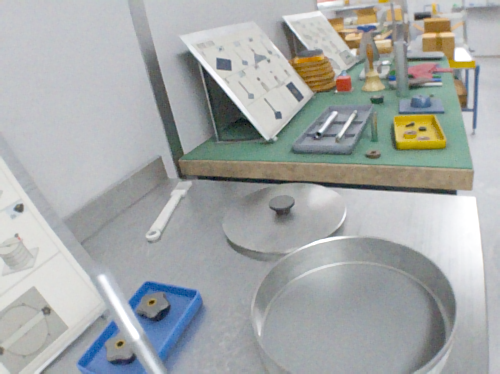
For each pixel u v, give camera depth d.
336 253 0.412
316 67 1.183
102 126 0.663
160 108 0.803
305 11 1.593
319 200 0.562
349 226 0.499
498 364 0.944
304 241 0.472
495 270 1.314
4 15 0.457
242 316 0.385
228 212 0.585
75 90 0.599
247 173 0.771
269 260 0.468
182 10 0.836
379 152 0.643
